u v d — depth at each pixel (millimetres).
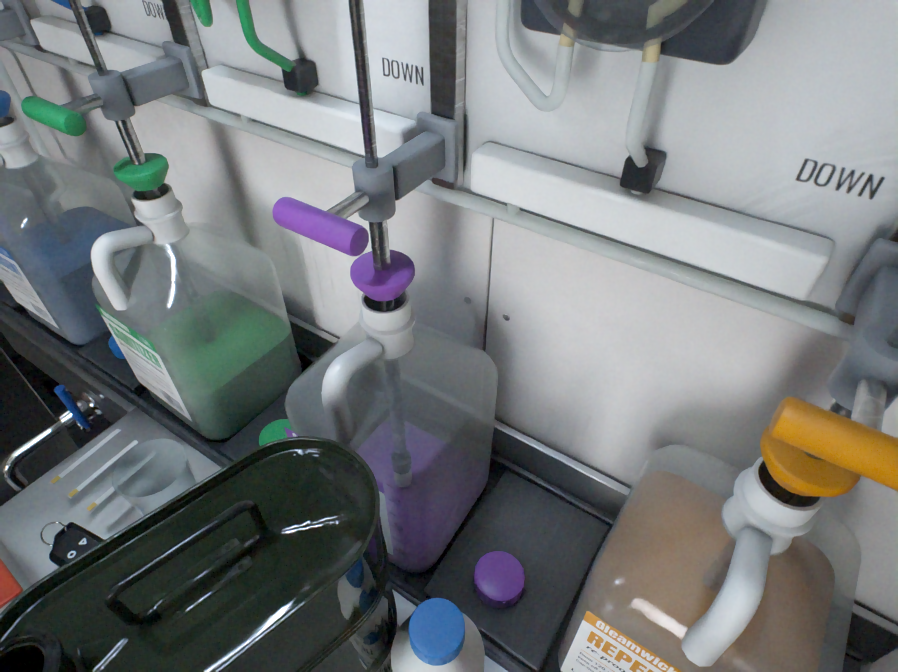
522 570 533
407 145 388
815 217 317
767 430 308
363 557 328
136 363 661
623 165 363
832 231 317
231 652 291
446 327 601
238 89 494
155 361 606
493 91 384
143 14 546
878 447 214
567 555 562
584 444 586
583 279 462
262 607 307
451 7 351
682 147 336
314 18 433
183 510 349
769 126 304
